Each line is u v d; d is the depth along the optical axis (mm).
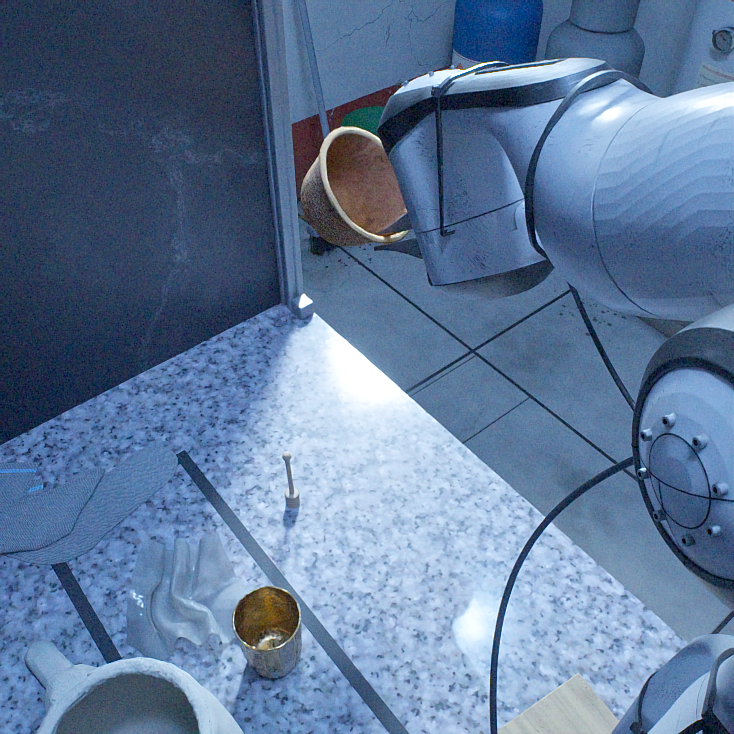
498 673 861
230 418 1127
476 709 833
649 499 266
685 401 231
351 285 2524
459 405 2157
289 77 2520
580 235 367
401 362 2276
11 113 832
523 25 2484
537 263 593
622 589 934
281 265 1238
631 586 1765
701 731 342
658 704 473
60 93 854
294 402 1149
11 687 848
